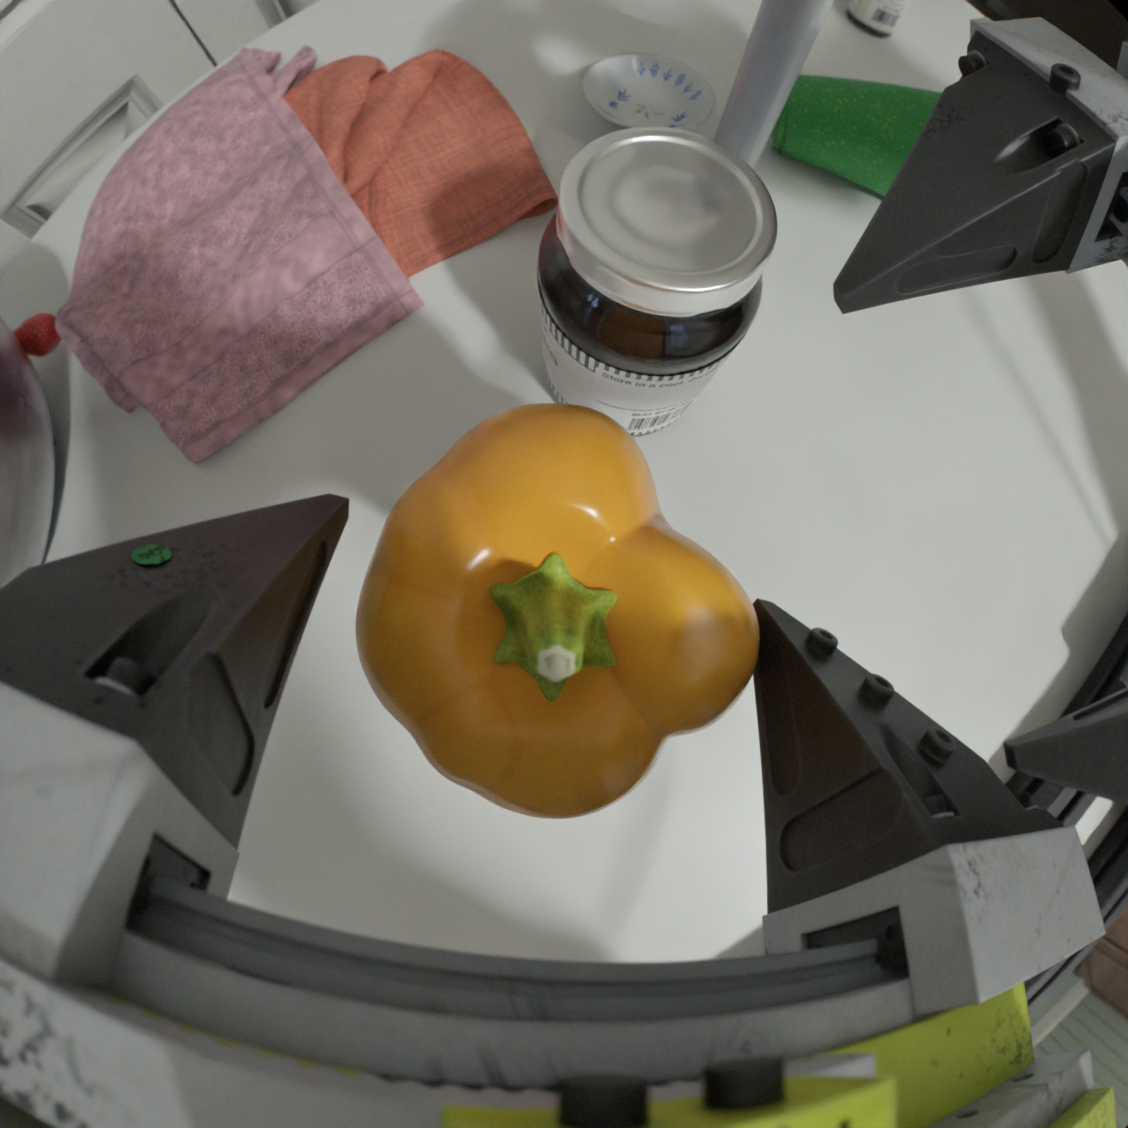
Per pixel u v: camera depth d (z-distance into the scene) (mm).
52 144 239
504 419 92
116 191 208
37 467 193
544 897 234
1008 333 229
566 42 235
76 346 222
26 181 246
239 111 207
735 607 86
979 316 229
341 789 237
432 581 87
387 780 236
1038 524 229
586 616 88
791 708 86
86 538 240
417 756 236
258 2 257
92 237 211
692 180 113
